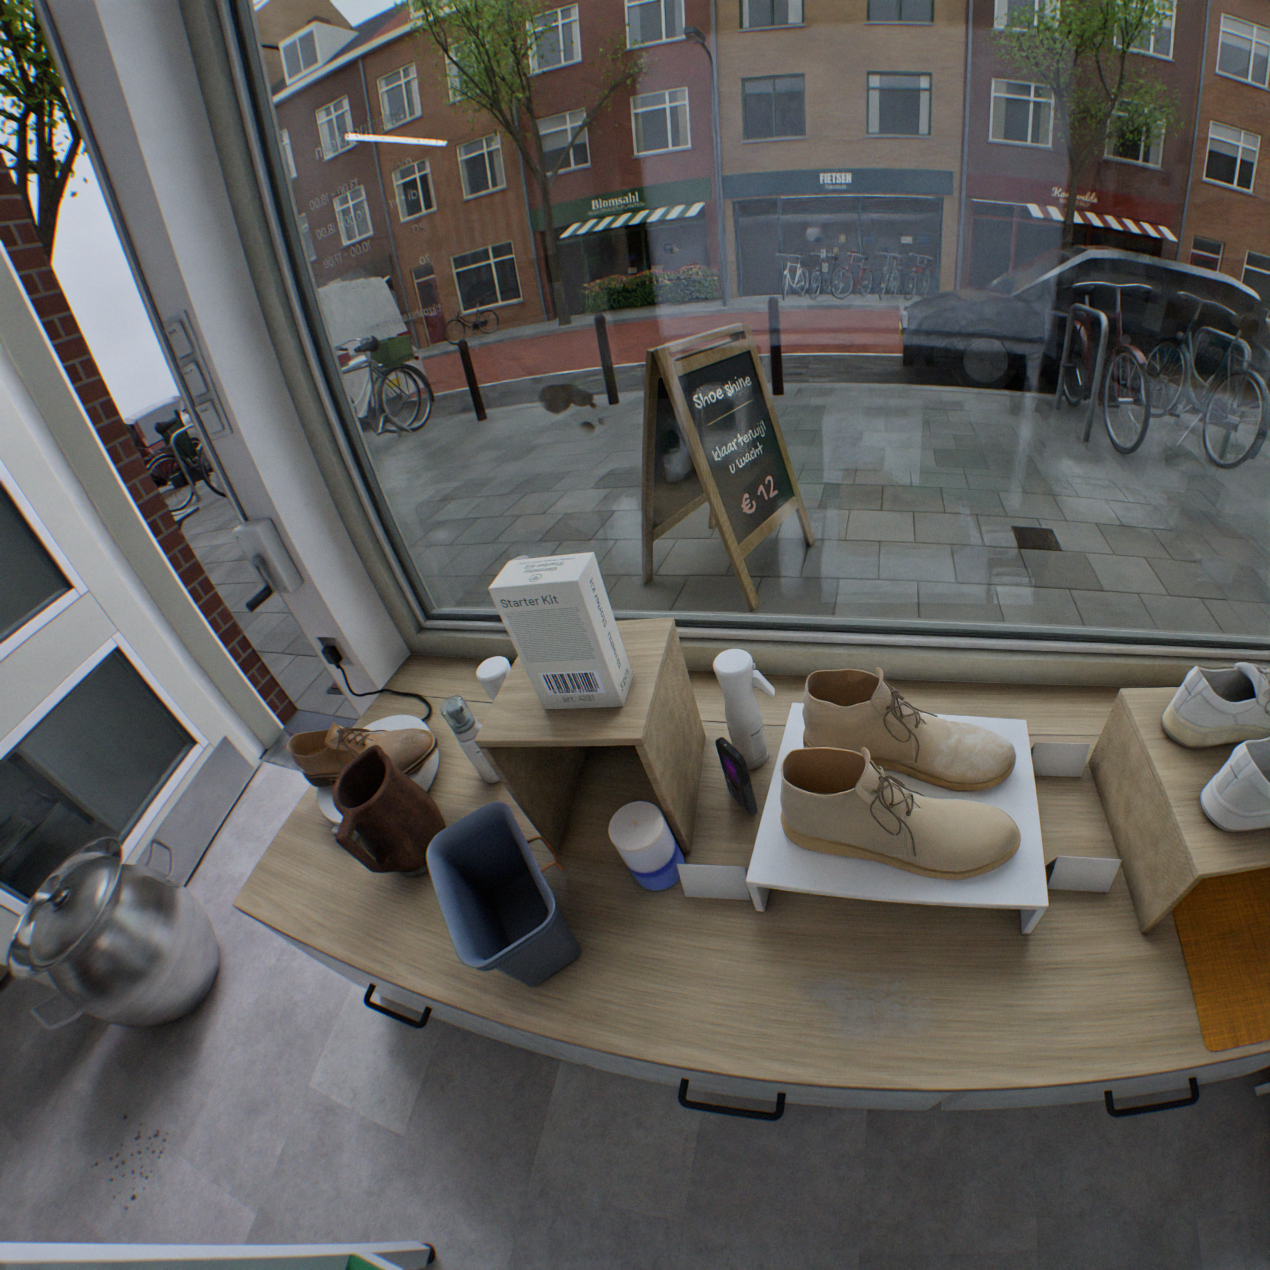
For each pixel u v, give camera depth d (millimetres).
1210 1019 523
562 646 541
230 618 1185
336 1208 490
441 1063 763
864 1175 703
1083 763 822
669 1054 518
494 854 628
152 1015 538
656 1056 515
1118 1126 736
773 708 949
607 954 606
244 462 605
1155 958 597
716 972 601
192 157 334
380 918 592
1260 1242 519
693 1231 612
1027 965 607
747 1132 755
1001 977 597
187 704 990
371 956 546
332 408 702
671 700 702
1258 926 609
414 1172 589
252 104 353
